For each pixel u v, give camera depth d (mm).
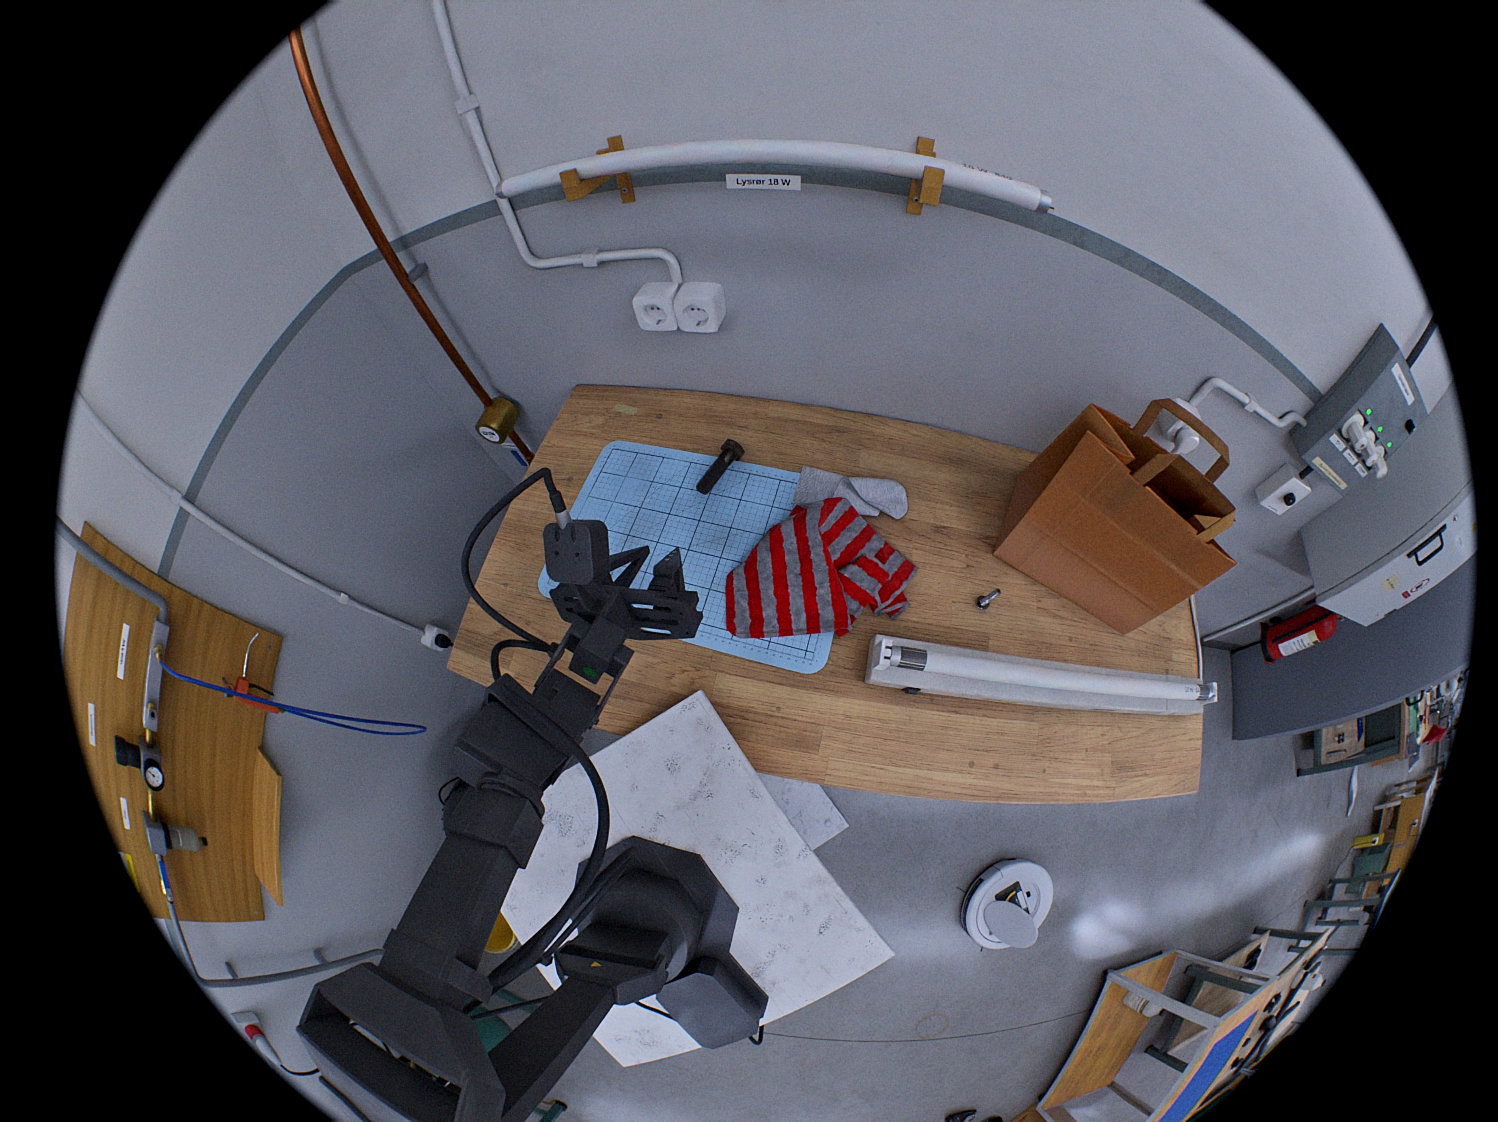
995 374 558
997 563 589
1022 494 617
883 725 506
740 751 470
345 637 682
